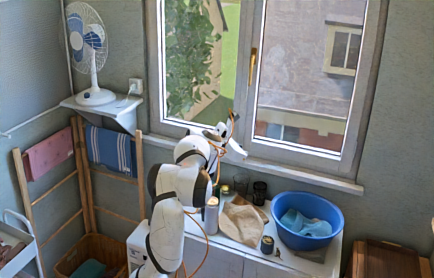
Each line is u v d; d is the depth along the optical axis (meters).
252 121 1.796
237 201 1.854
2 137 1.786
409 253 1.634
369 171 1.621
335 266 1.494
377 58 1.461
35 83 1.932
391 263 1.601
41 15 1.878
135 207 2.390
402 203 1.601
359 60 1.477
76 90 2.225
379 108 1.500
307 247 1.521
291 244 1.557
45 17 1.908
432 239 1.590
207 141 1.301
